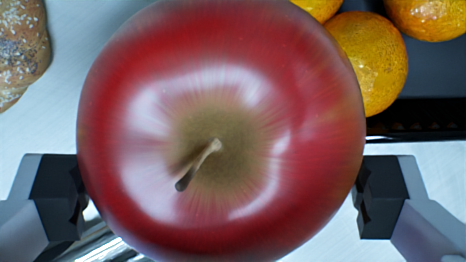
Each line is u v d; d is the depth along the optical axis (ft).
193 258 0.427
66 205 0.448
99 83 0.407
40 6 1.075
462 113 1.107
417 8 1.004
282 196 0.404
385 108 1.054
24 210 0.435
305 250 1.209
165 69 0.389
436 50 1.170
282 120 0.390
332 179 0.423
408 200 0.453
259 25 0.397
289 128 0.391
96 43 1.133
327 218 0.447
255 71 0.388
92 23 1.128
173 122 0.407
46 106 1.143
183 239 0.416
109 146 0.402
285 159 0.395
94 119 0.406
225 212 0.405
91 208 1.173
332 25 1.007
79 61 1.136
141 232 0.420
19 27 1.037
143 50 0.394
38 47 1.072
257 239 0.415
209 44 0.384
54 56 1.132
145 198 0.409
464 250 0.415
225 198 0.406
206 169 0.422
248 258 0.431
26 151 1.152
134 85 0.396
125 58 0.399
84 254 1.107
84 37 1.130
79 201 0.493
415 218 0.450
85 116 0.414
